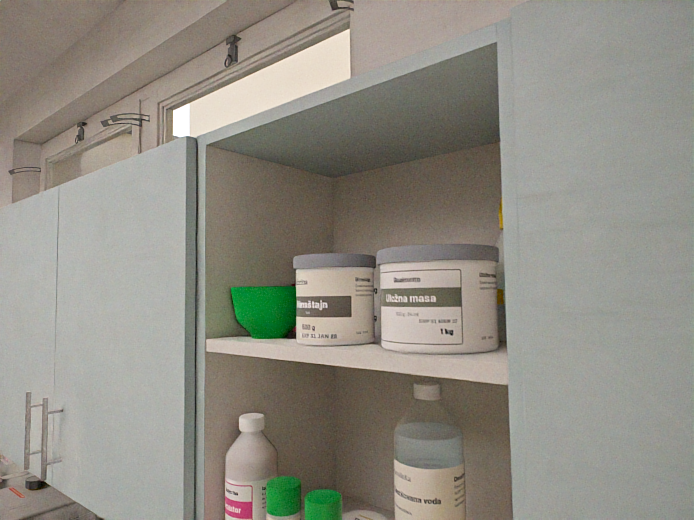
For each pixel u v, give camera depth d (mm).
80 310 932
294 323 695
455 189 767
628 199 346
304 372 852
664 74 335
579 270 364
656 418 330
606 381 350
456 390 752
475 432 730
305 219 873
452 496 593
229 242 744
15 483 2036
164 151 756
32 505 1305
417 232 809
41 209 1086
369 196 876
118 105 1816
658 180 334
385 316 530
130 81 1660
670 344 326
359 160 814
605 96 358
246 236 770
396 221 837
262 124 639
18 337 1149
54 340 1008
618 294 347
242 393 748
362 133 678
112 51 1617
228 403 728
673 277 327
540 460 377
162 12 1416
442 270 489
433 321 487
